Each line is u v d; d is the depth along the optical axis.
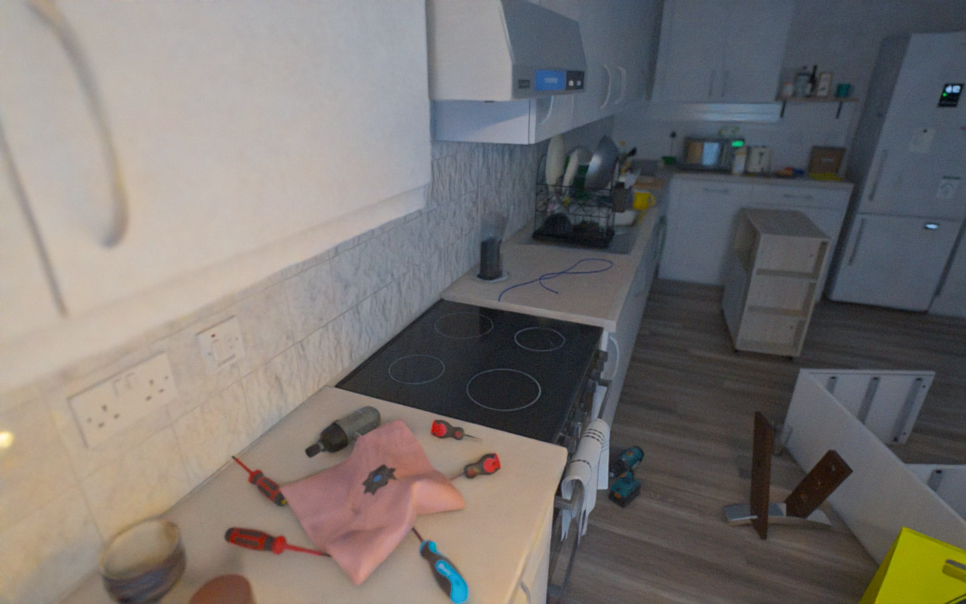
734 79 3.849
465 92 0.853
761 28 3.672
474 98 0.850
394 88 0.762
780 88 4.020
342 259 1.220
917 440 2.431
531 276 1.907
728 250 4.053
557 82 1.064
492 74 0.824
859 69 3.792
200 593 0.623
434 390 1.240
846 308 3.820
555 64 1.038
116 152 0.412
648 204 2.943
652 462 2.295
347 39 0.648
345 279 1.243
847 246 3.678
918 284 3.596
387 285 1.429
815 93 3.847
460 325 1.566
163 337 0.819
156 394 0.812
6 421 0.636
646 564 1.814
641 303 3.031
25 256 0.365
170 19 0.435
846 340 3.356
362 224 0.773
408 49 0.781
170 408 0.849
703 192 3.966
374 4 0.688
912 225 3.483
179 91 0.453
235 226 0.532
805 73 3.790
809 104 3.980
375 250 1.346
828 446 2.085
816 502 1.836
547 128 1.552
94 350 0.438
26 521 0.675
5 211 0.351
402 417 1.117
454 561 0.784
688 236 4.130
